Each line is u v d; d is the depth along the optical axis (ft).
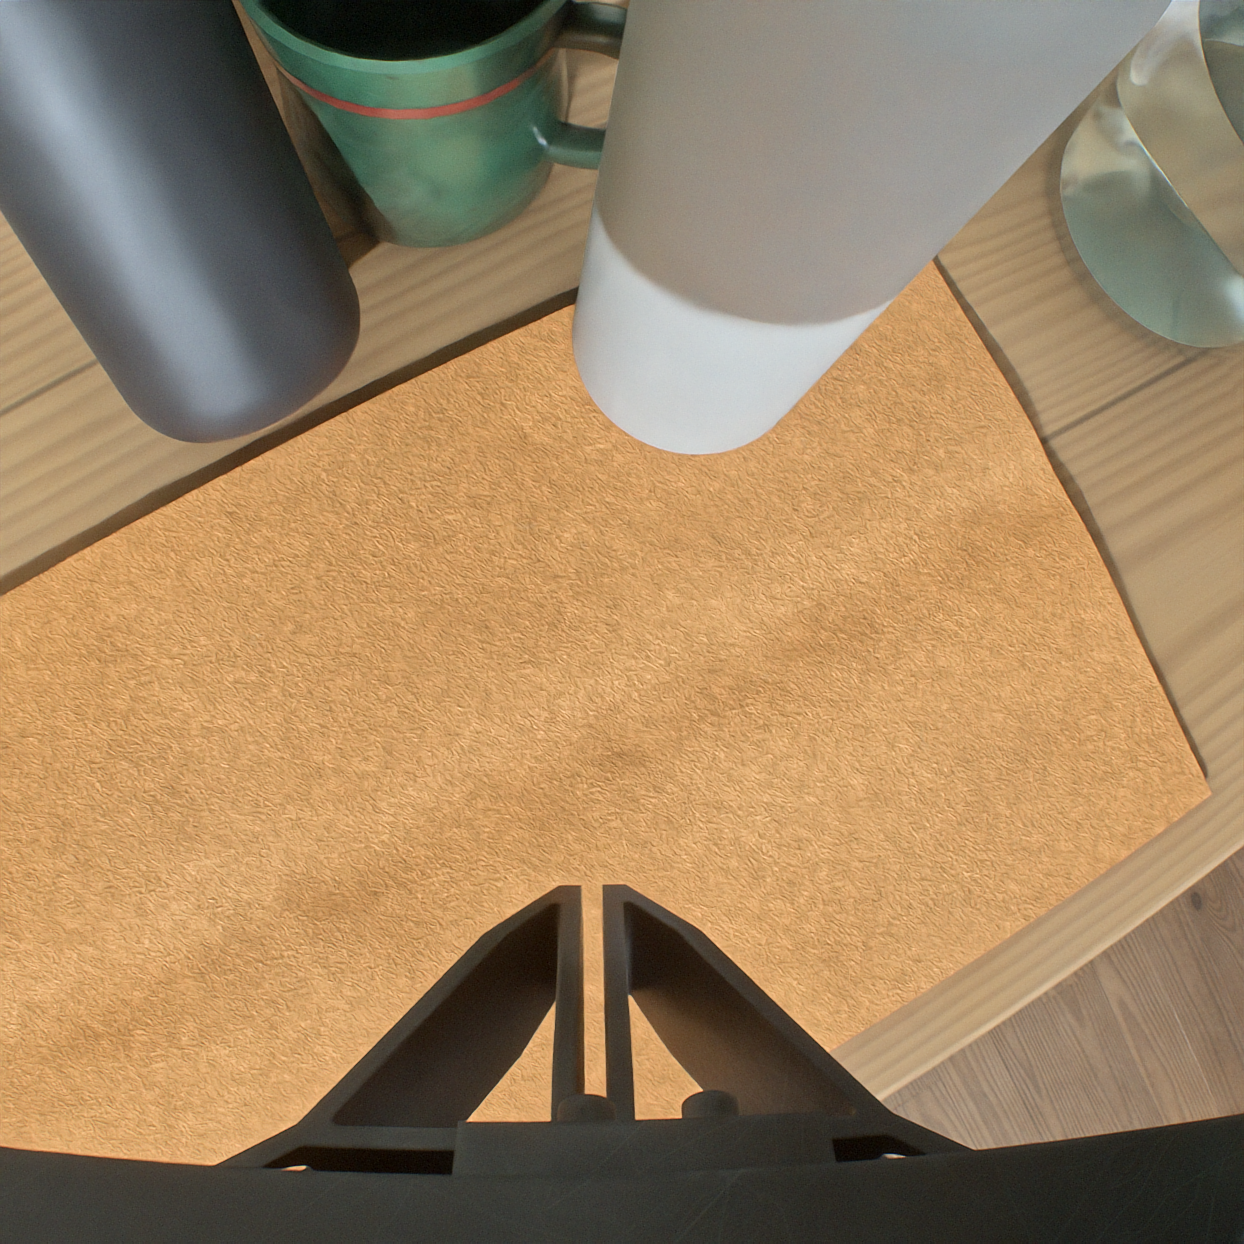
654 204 0.552
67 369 0.902
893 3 0.325
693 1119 0.187
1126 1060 3.849
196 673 0.876
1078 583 0.979
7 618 0.860
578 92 0.990
